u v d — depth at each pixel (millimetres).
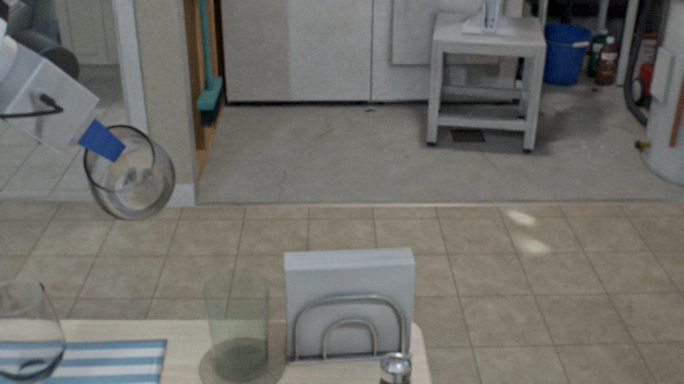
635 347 1996
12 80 578
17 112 568
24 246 2436
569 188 2820
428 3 3297
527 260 2380
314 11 3329
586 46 3748
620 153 3100
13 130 3288
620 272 2318
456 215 2636
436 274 2310
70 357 868
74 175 2898
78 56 3765
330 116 3440
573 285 2257
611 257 2394
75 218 2602
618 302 2178
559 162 3020
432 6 3303
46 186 2814
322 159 3036
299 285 826
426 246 2454
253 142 3181
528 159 3044
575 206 2695
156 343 894
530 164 3003
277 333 916
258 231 2534
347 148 3131
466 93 3405
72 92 596
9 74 585
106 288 2232
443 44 2949
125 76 2458
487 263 2365
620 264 2358
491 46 2920
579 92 3741
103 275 2293
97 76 3893
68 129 605
